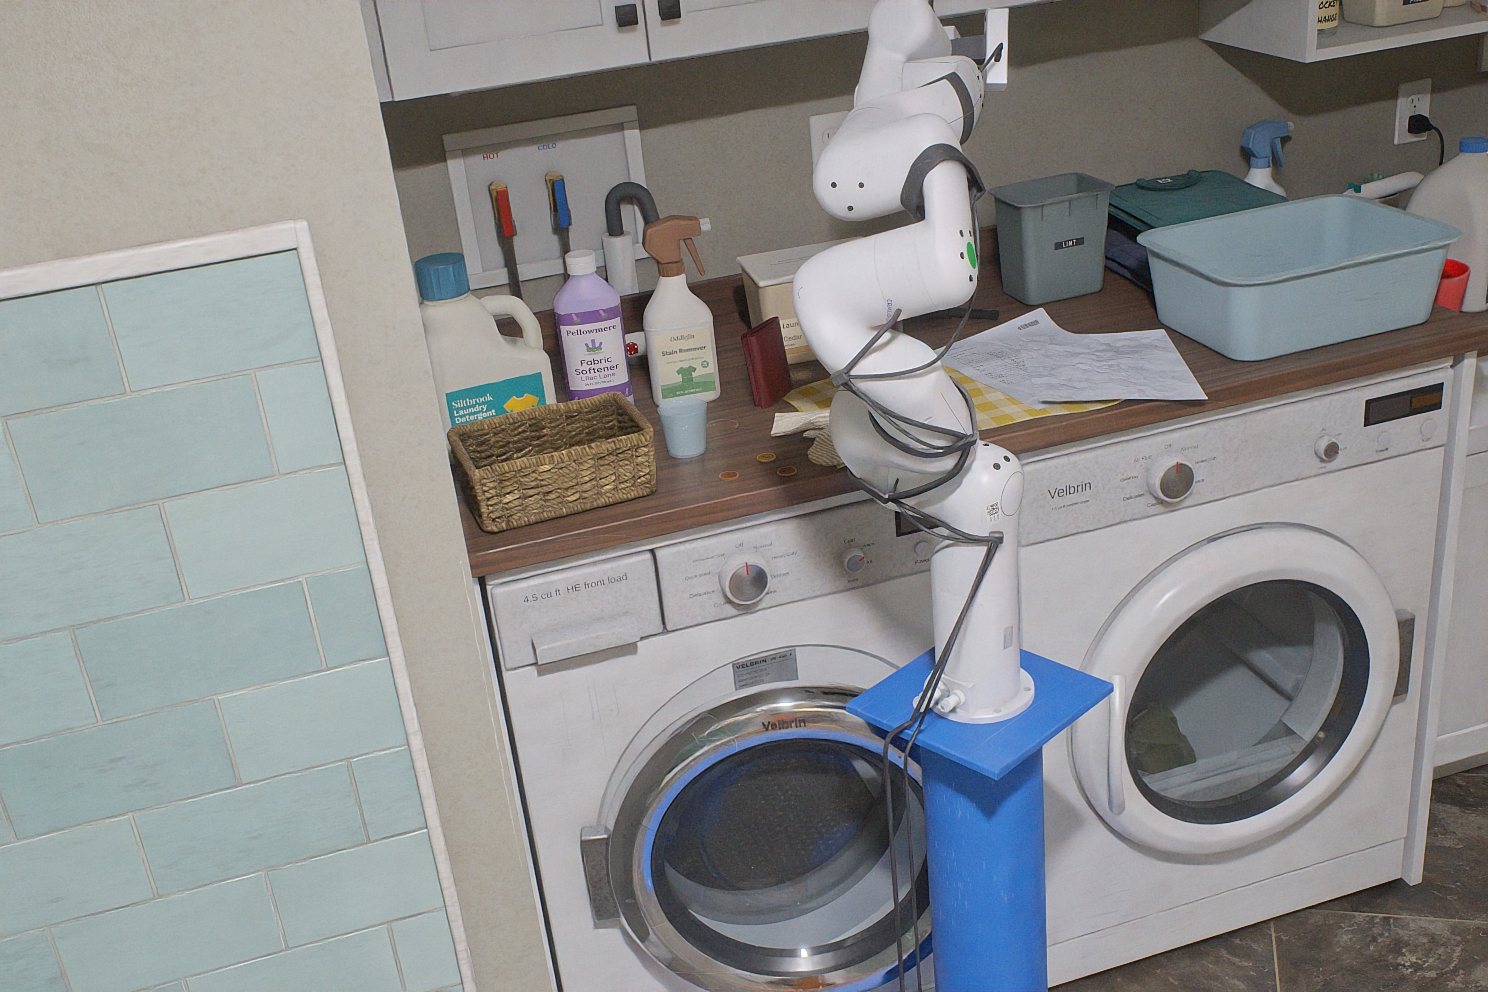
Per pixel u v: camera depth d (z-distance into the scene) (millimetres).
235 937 1542
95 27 1209
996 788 1789
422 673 1503
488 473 1893
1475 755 2916
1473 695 2748
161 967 1530
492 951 1651
